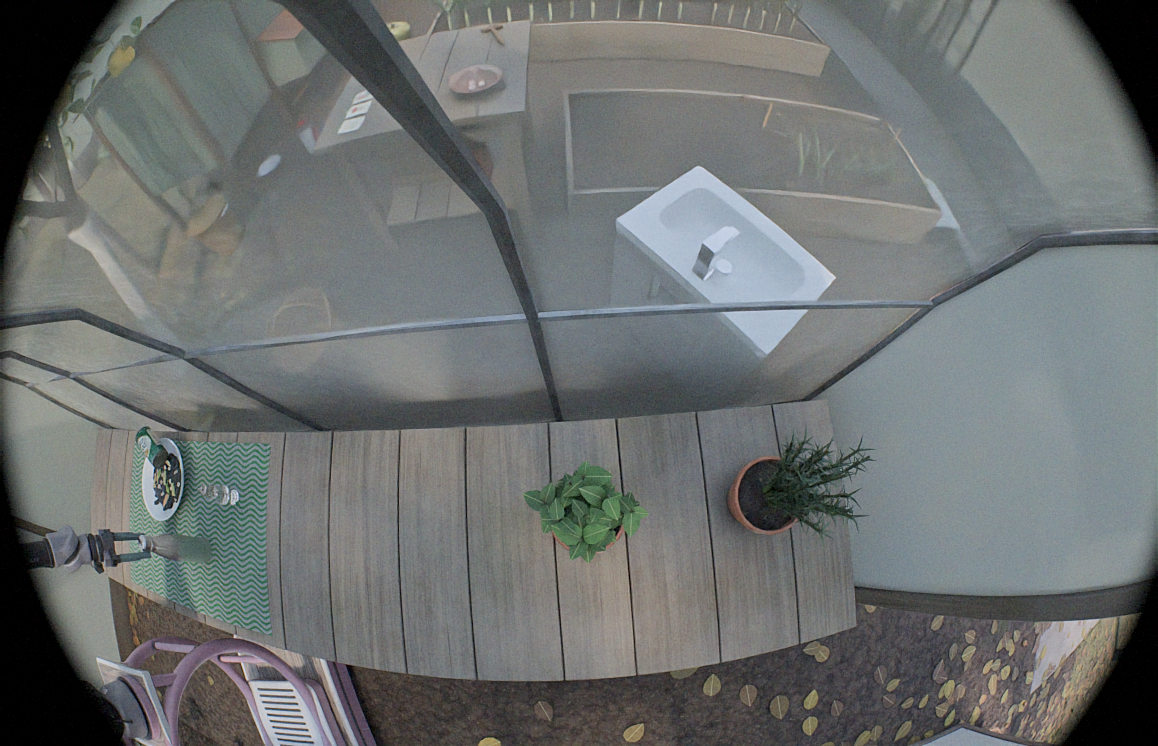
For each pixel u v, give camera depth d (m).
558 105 0.227
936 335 0.816
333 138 0.217
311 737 0.943
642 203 0.455
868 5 0.103
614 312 0.786
